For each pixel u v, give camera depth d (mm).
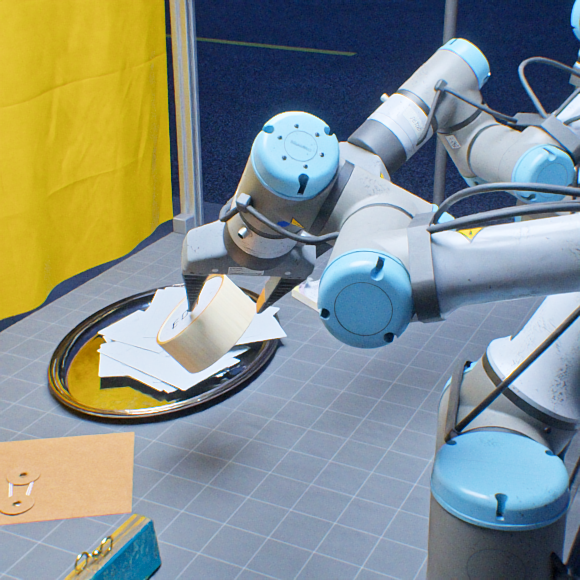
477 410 744
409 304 646
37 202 1493
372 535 1033
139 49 1662
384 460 1154
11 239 1466
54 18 1482
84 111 1581
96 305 1533
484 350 1399
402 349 1401
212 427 1217
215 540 1026
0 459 1158
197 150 1789
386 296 644
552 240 641
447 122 1147
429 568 725
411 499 1088
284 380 1321
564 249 638
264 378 1326
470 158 1152
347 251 661
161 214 1850
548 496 667
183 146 1778
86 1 1538
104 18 1572
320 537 1030
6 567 995
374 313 650
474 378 798
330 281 647
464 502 671
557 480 681
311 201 755
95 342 1419
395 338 1432
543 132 1084
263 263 867
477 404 787
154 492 1100
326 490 1102
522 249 644
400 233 672
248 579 974
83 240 1638
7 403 1273
